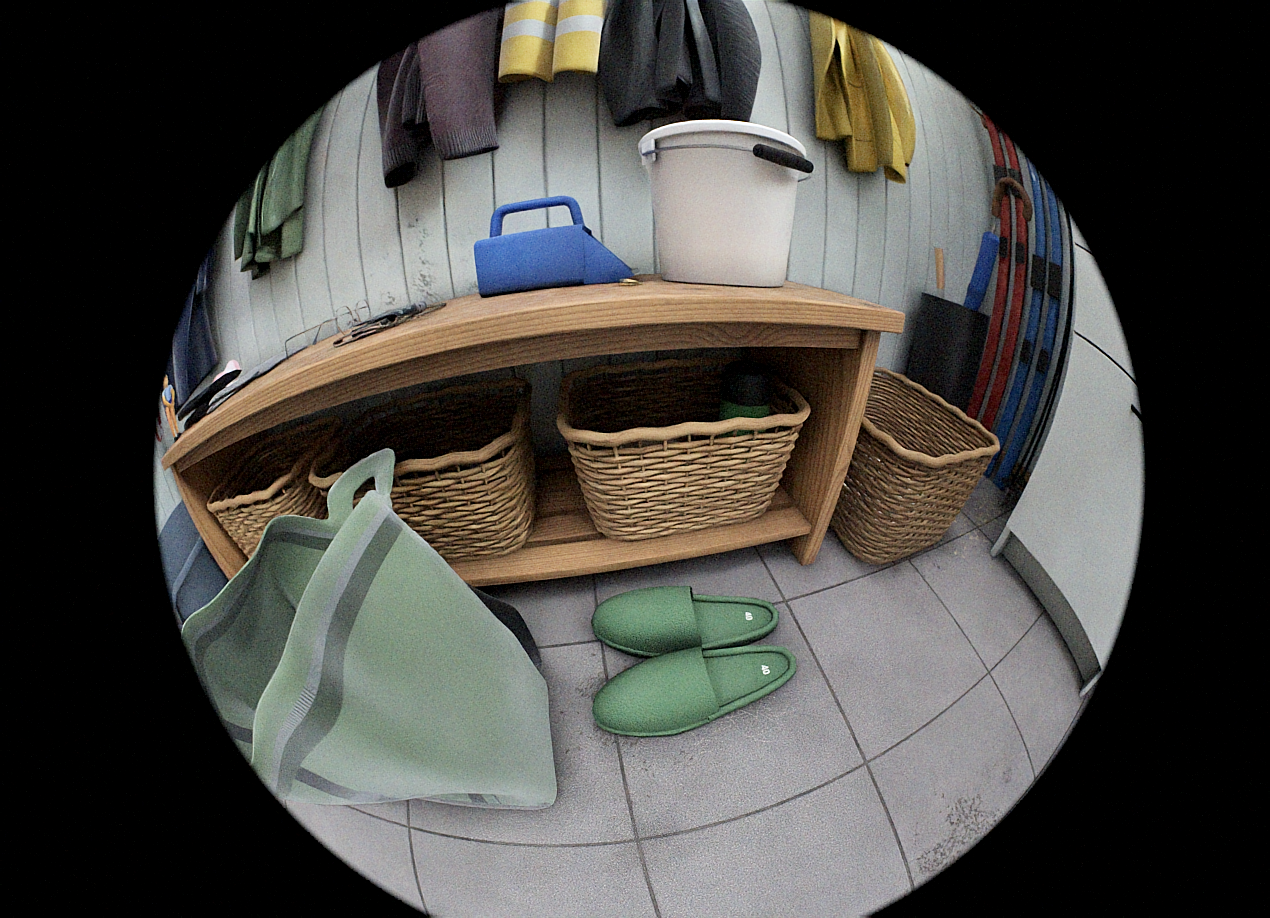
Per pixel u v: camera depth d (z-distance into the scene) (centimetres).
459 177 42.2
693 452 45.6
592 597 56.6
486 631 28.9
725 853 23.4
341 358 24.7
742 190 30.7
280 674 8.7
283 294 40.6
